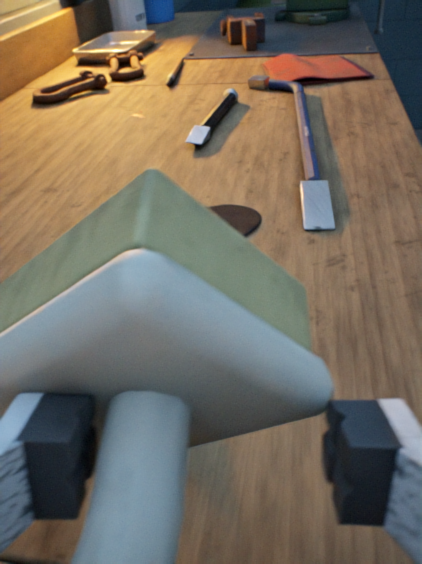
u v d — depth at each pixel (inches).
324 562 8.69
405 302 14.12
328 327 13.51
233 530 9.25
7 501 3.21
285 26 47.43
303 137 23.29
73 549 9.18
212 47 42.21
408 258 15.83
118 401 3.77
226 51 40.62
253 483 9.98
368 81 31.63
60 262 4.04
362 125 25.50
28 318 3.67
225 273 3.83
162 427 3.61
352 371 12.18
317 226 17.45
